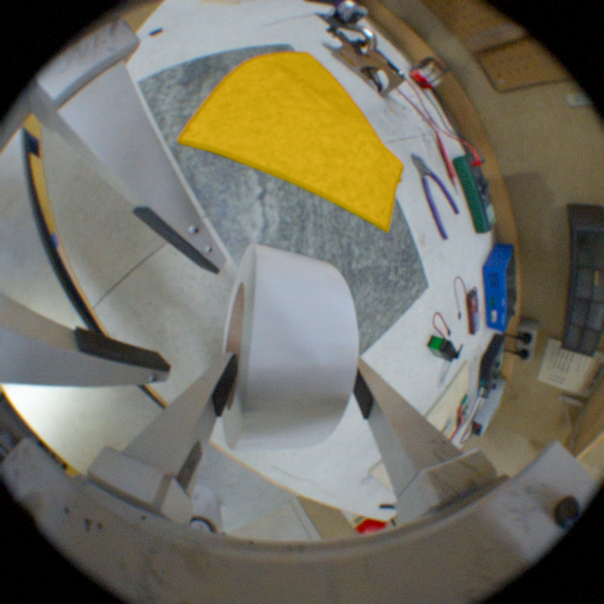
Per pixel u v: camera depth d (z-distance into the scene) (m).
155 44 0.069
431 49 0.169
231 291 0.169
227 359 0.087
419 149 0.235
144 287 0.139
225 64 0.118
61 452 0.152
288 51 0.137
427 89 0.240
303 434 0.079
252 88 0.137
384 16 0.136
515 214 0.313
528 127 0.147
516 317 0.424
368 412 0.068
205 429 0.054
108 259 0.122
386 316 0.238
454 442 0.482
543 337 0.357
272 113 0.151
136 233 0.130
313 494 0.249
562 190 0.158
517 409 0.531
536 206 0.246
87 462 0.186
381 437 0.056
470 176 0.257
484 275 0.342
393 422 0.053
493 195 0.328
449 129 0.271
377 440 0.058
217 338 0.169
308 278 0.090
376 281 0.224
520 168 0.232
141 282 0.138
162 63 0.088
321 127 0.169
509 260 0.309
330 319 0.083
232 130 0.142
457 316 0.316
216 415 0.065
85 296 0.116
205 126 0.132
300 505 0.870
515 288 0.355
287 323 0.074
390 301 0.237
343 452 0.252
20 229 0.105
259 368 0.067
